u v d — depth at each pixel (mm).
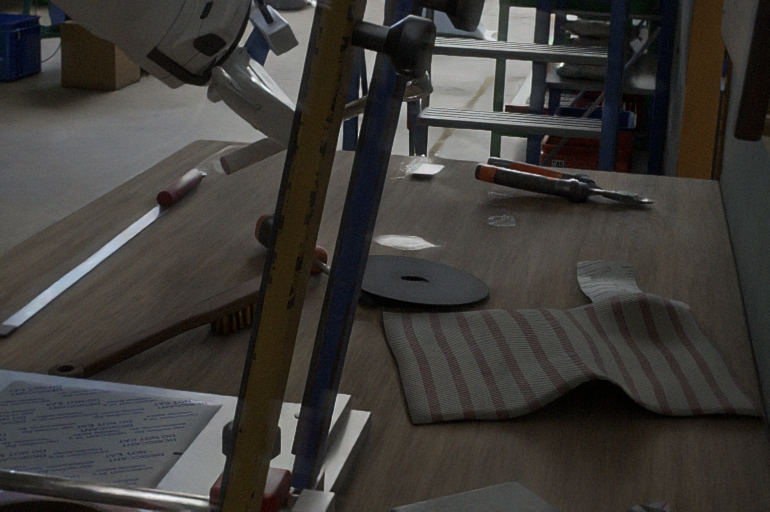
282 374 530
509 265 1222
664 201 1482
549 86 4453
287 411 849
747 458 838
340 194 1453
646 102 5413
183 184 1405
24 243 1227
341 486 779
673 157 3404
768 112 478
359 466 805
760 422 894
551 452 835
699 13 2809
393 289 1105
